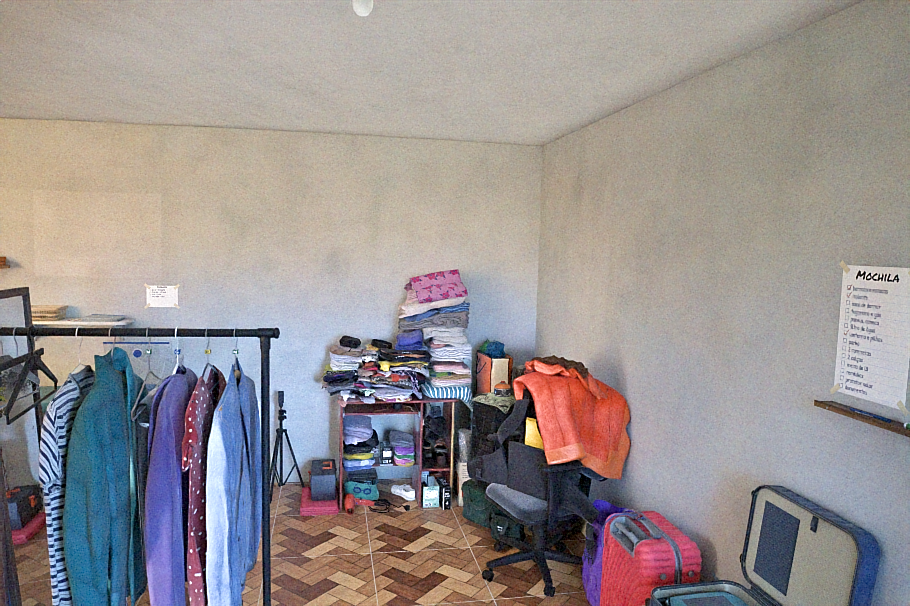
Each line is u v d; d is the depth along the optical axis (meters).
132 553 1.873
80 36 2.456
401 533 3.961
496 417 4.036
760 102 2.381
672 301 3.006
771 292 2.317
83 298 4.371
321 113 3.892
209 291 4.530
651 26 2.215
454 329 4.423
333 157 4.615
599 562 3.059
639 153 3.345
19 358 1.776
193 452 1.667
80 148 4.283
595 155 3.912
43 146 4.237
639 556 2.555
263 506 1.932
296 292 4.648
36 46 2.585
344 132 4.540
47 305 4.303
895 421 1.767
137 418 1.778
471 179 4.822
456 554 3.707
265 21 2.274
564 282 4.415
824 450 2.045
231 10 2.167
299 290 4.651
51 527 1.621
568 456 3.171
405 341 4.296
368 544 3.798
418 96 3.388
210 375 1.973
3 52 2.667
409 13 2.169
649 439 3.204
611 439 3.323
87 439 1.608
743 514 2.451
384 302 4.777
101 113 3.994
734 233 2.539
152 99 3.577
